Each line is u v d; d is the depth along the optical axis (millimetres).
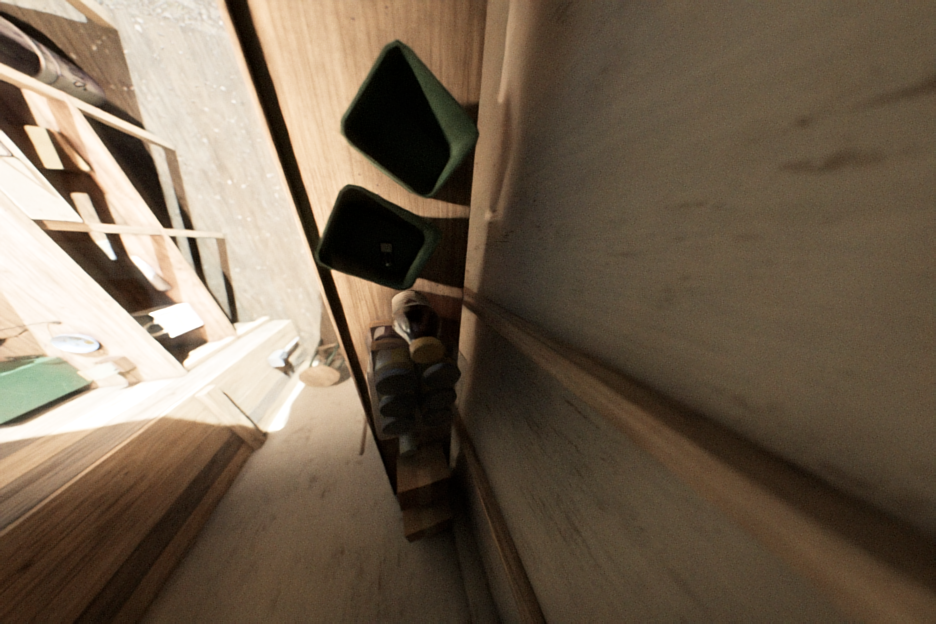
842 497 90
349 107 212
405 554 809
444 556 805
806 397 99
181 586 723
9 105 722
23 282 676
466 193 352
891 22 74
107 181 874
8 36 800
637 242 158
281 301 1724
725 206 115
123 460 662
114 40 913
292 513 925
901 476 81
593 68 174
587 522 242
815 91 88
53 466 599
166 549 742
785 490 92
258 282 1596
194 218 1298
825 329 92
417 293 386
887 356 81
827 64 85
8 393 700
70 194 865
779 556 91
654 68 137
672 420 130
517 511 419
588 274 202
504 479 463
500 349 403
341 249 295
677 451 121
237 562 780
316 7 213
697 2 116
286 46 221
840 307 89
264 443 1246
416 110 264
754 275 109
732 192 112
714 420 130
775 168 99
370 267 324
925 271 74
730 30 107
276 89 235
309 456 1175
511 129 288
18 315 716
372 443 1260
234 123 1136
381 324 419
